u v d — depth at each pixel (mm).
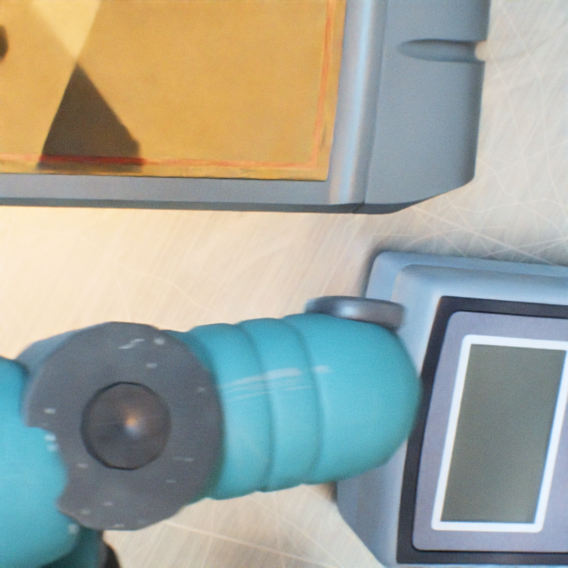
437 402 394
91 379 111
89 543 133
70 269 406
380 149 382
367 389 121
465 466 403
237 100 370
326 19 372
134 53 360
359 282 432
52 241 403
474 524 406
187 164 371
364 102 378
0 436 108
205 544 437
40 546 111
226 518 437
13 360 114
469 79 388
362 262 430
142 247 410
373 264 432
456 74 385
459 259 427
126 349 112
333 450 121
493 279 400
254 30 367
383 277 416
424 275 394
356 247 429
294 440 118
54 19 353
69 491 110
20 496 108
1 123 355
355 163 382
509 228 442
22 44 352
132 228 408
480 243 440
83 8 354
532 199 442
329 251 427
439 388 393
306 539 446
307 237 424
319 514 446
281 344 120
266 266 422
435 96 383
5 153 357
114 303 412
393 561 401
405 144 384
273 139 375
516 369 401
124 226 407
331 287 429
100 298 410
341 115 379
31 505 108
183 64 364
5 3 348
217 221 415
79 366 111
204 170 372
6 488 107
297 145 378
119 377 112
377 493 404
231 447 117
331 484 445
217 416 115
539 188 441
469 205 436
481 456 404
